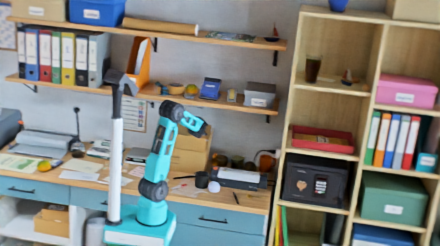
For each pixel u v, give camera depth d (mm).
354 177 3315
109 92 3421
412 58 3312
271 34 3308
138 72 3435
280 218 3417
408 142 3134
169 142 2700
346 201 3441
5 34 3743
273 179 3732
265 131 3639
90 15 3362
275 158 3638
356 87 3180
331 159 3396
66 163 3494
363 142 3144
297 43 3039
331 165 3304
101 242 3566
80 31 3450
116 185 2677
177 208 3228
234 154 3726
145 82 3563
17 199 3920
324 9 3174
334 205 3332
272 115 3598
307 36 3380
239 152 3716
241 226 3192
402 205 3266
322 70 3426
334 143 3328
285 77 3508
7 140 3766
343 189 3291
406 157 3163
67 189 3318
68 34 3352
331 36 3355
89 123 3843
